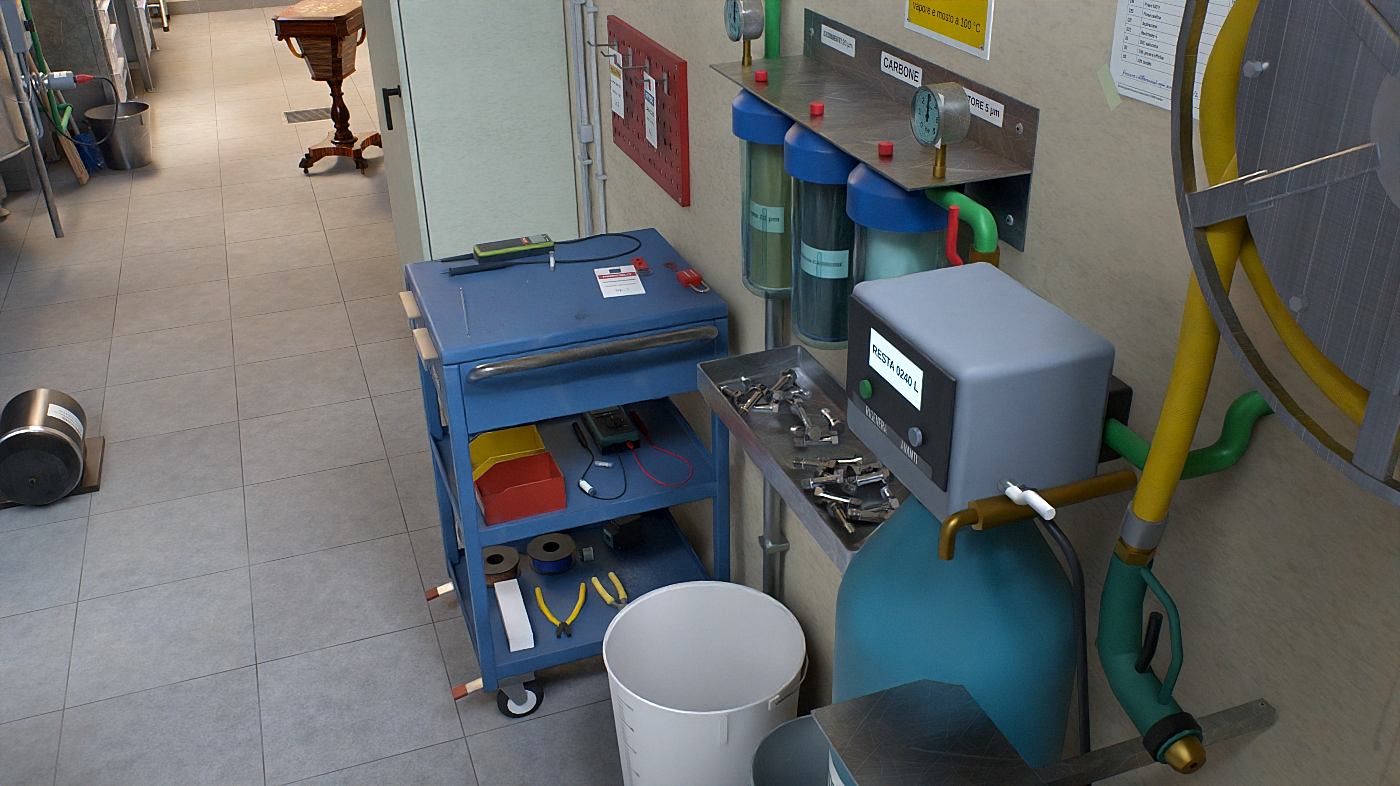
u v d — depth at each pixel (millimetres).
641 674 2391
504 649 2569
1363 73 743
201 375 4063
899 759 1128
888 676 1249
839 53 1789
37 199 5671
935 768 1118
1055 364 1075
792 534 2345
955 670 1212
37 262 4980
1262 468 1137
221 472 3521
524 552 2872
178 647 2845
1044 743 1283
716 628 2410
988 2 1412
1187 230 907
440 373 2226
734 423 1925
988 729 1160
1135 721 1091
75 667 2791
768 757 2016
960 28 1477
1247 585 1184
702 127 2414
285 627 2901
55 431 3305
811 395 2051
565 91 3367
